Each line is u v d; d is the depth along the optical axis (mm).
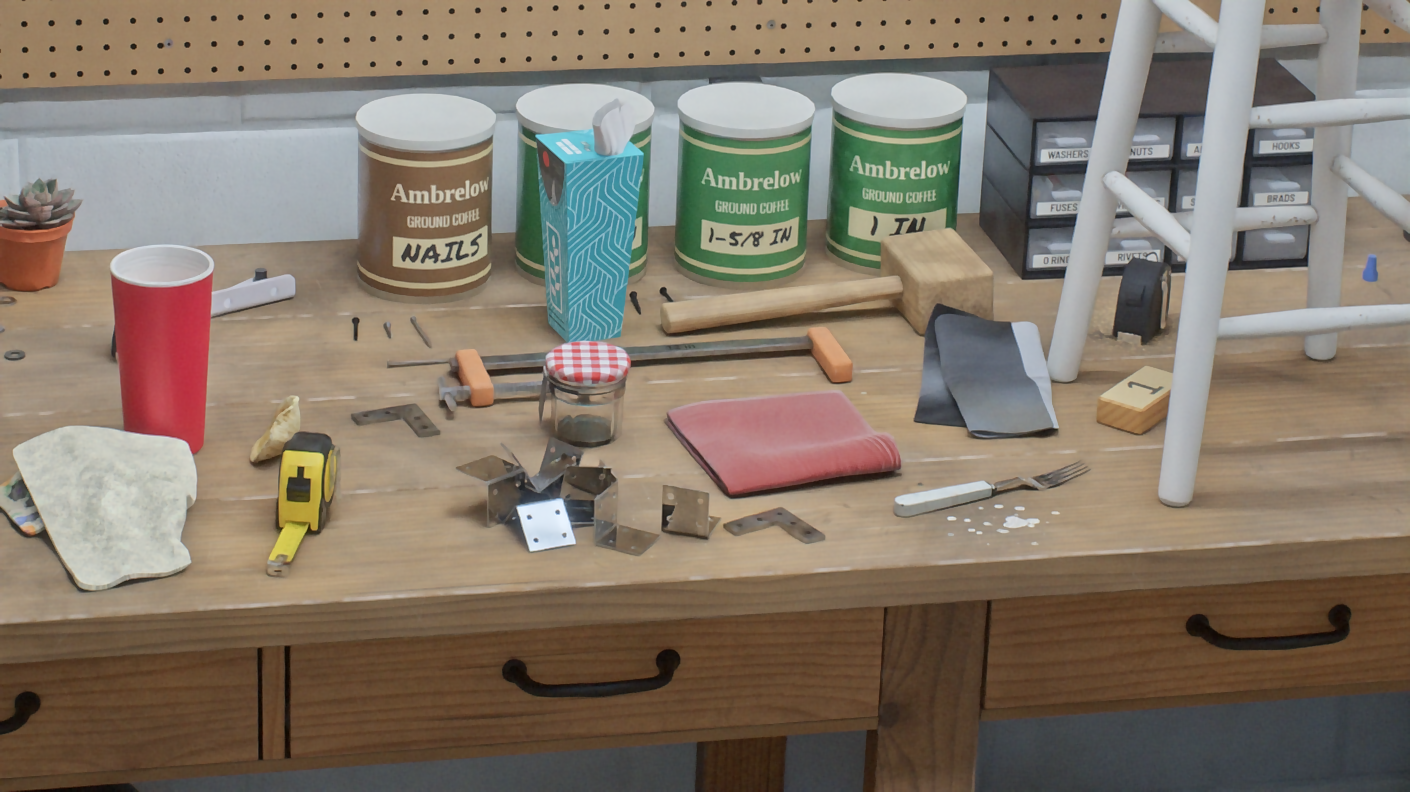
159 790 3550
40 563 2713
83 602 2654
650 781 3659
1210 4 3458
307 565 2724
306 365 3088
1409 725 3822
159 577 2697
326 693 2770
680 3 3349
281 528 2773
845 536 2801
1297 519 2857
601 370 2920
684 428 2964
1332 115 2821
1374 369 3155
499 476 2795
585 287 3134
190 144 3322
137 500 2762
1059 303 3279
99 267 3289
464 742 2810
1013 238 3352
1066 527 2829
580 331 3150
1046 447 2974
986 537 2807
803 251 3320
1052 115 3282
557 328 3173
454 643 2777
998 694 2892
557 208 3117
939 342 3149
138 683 2735
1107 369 3136
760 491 2875
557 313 3166
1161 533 2824
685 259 3308
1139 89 2989
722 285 3289
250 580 2697
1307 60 3524
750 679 2841
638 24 3348
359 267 3263
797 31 3382
